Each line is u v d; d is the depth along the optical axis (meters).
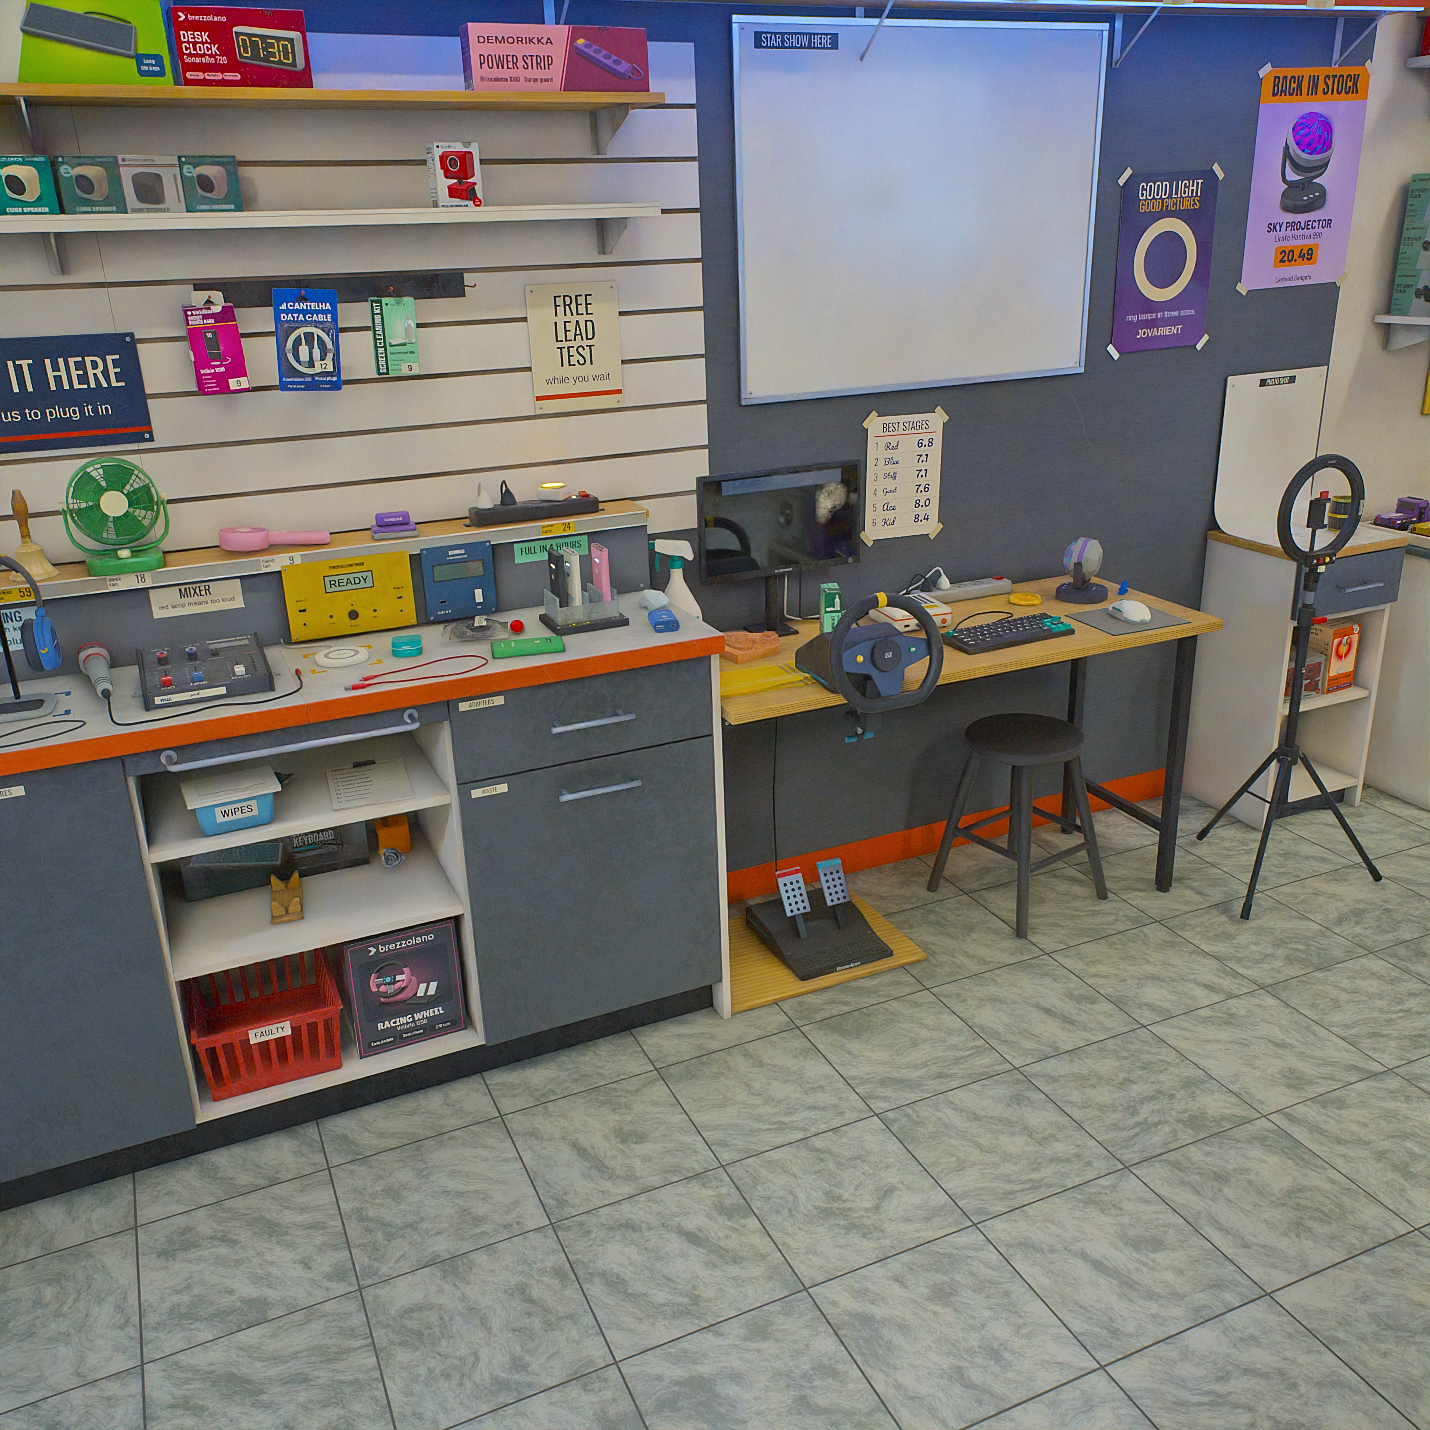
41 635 2.249
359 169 2.532
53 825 2.213
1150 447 3.540
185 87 2.205
